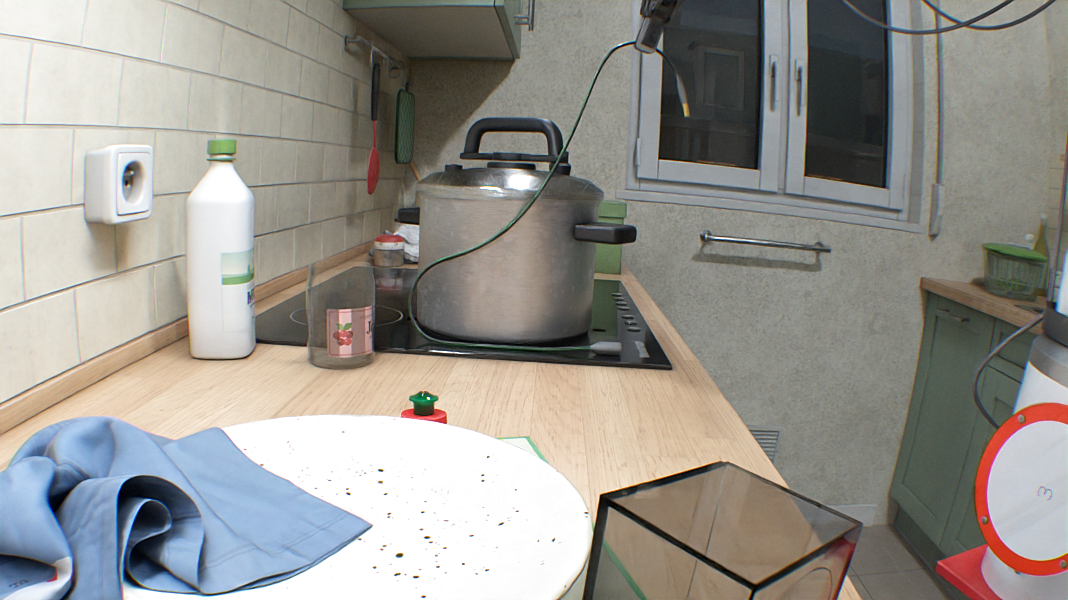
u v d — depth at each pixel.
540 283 0.756
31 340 0.462
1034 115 1.749
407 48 1.670
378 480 0.407
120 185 0.530
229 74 0.791
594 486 0.440
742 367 2.023
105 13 0.495
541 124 0.784
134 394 0.543
